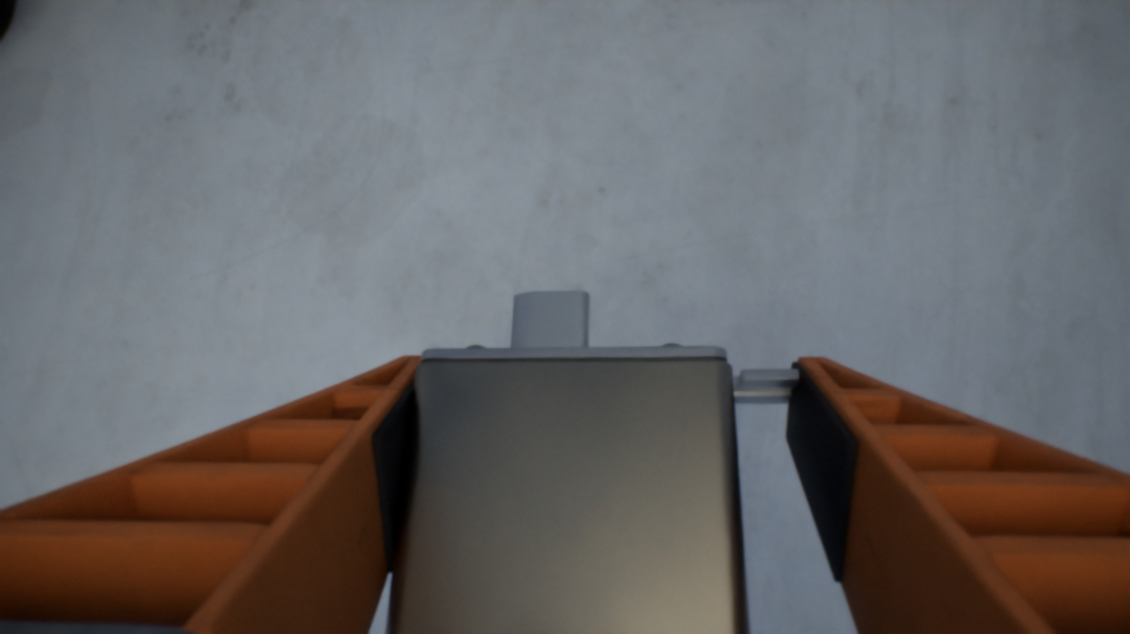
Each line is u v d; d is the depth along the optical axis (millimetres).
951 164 356
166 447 333
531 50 377
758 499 321
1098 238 345
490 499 103
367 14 384
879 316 339
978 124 361
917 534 76
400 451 107
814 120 363
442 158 363
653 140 363
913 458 95
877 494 87
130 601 75
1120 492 80
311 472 86
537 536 100
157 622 76
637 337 339
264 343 343
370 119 370
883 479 85
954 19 375
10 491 330
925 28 374
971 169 355
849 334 337
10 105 377
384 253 352
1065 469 86
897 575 81
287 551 72
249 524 74
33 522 75
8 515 76
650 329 340
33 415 338
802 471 117
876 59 371
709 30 377
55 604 76
